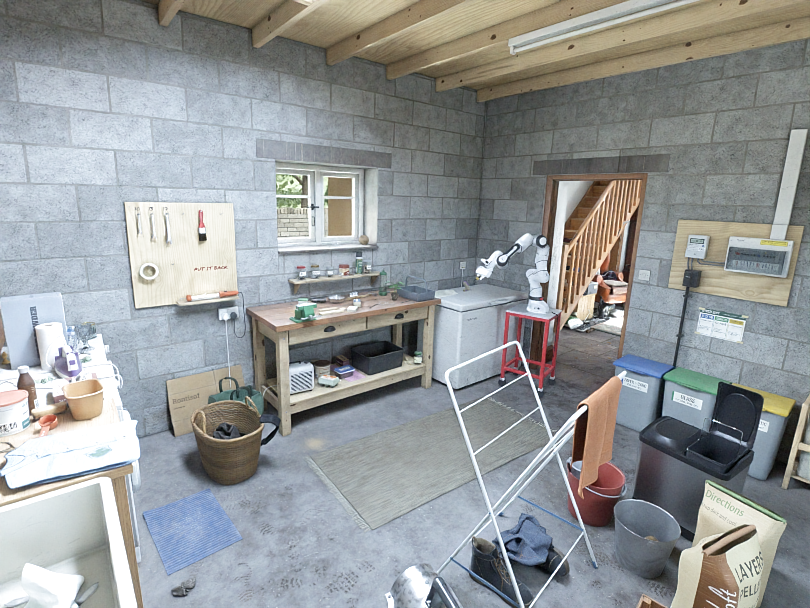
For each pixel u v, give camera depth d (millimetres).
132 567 1436
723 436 2376
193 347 3218
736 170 3031
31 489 1231
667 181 3389
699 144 3191
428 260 4579
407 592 1551
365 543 2212
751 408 2266
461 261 4905
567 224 7307
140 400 3051
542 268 3898
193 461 2847
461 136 4551
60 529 1246
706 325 3284
